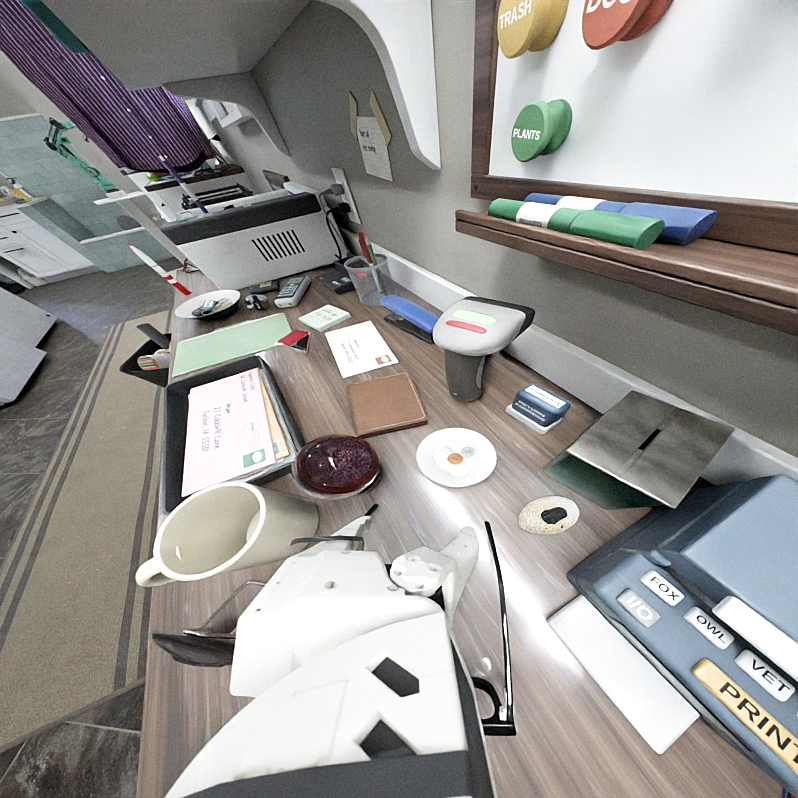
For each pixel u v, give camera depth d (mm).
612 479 189
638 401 220
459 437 298
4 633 824
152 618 228
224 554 221
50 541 1010
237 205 766
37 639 802
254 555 185
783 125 114
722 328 181
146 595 846
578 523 237
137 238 3222
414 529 250
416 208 393
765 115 116
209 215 557
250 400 371
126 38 325
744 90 116
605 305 240
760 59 109
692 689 134
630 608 152
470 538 149
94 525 1033
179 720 185
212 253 601
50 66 1169
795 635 118
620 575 166
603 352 273
